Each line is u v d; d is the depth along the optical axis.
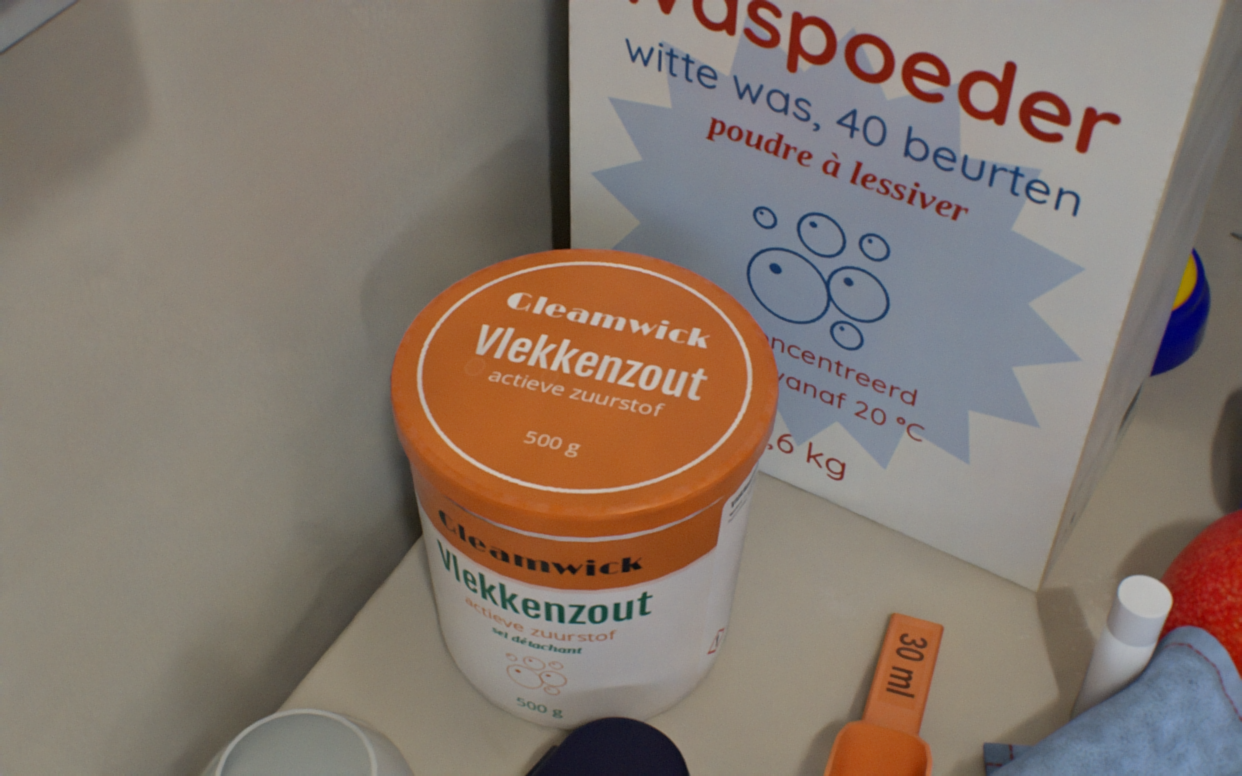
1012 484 0.536
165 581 0.481
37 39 0.355
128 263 0.412
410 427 0.455
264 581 0.535
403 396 0.463
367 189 0.505
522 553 0.452
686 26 0.490
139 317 0.424
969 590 0.563
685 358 0.475
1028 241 0.471
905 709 0.508
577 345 0.478
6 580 0.413
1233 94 0.492
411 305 0.559
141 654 0.483
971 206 0.475
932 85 0.456
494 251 0.602
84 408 0.417
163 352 0.439
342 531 0.572
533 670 0.496
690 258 0.551
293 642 0.569
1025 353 0.498
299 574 0.555
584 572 0.454
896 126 0.471
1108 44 0.419
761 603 0.558
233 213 0.446
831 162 0.492
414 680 0.534
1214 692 0.475
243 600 0.527
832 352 0.542
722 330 0.484
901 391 0.536
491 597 0.476
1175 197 0.462
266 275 0.471
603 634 0.478
